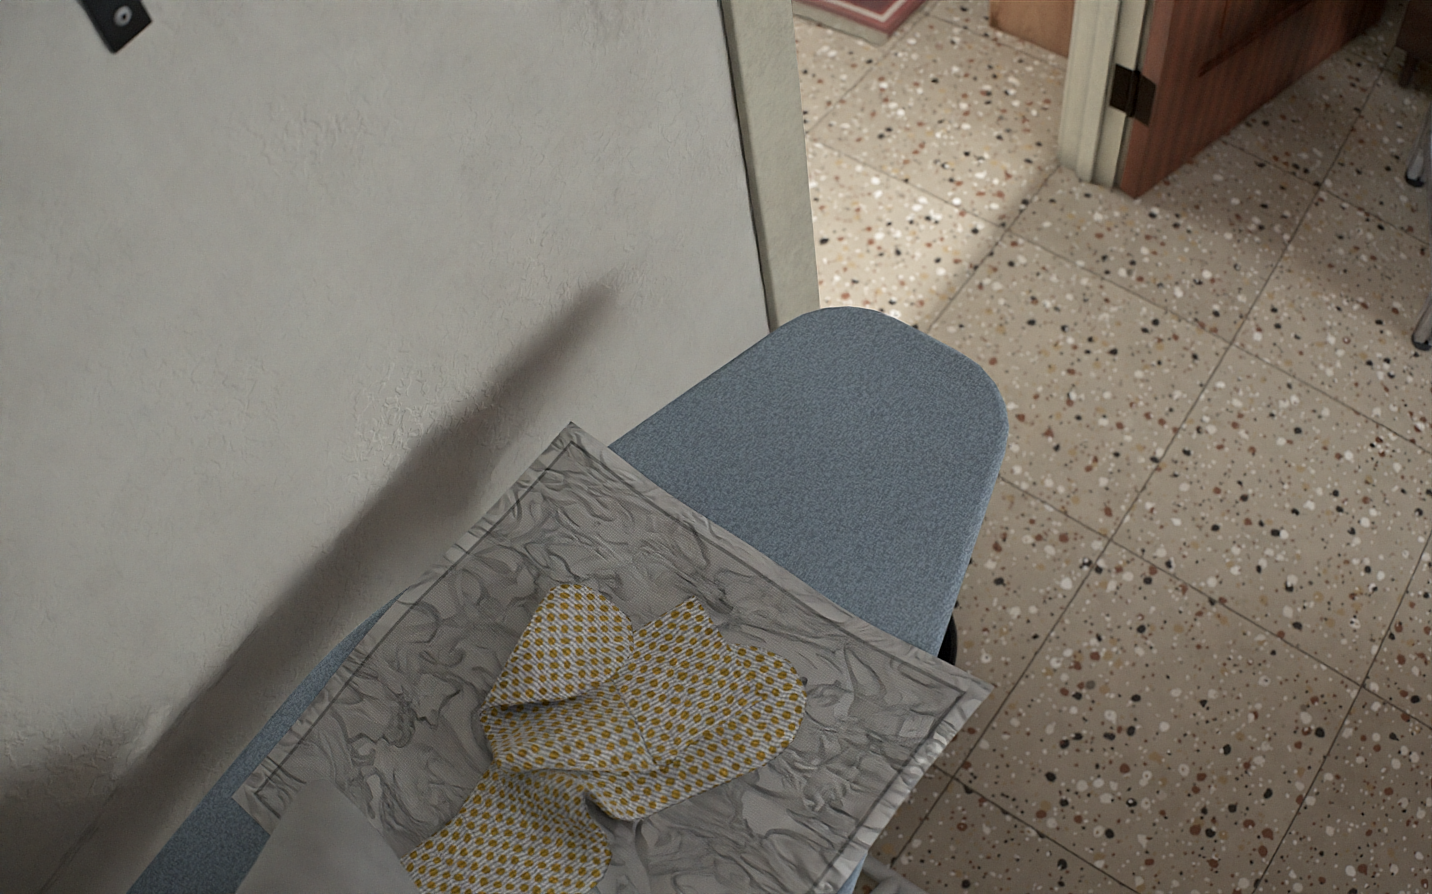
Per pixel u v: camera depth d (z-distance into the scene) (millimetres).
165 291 532
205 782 735
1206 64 1756
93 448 537
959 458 705
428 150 636
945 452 708
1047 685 1533
